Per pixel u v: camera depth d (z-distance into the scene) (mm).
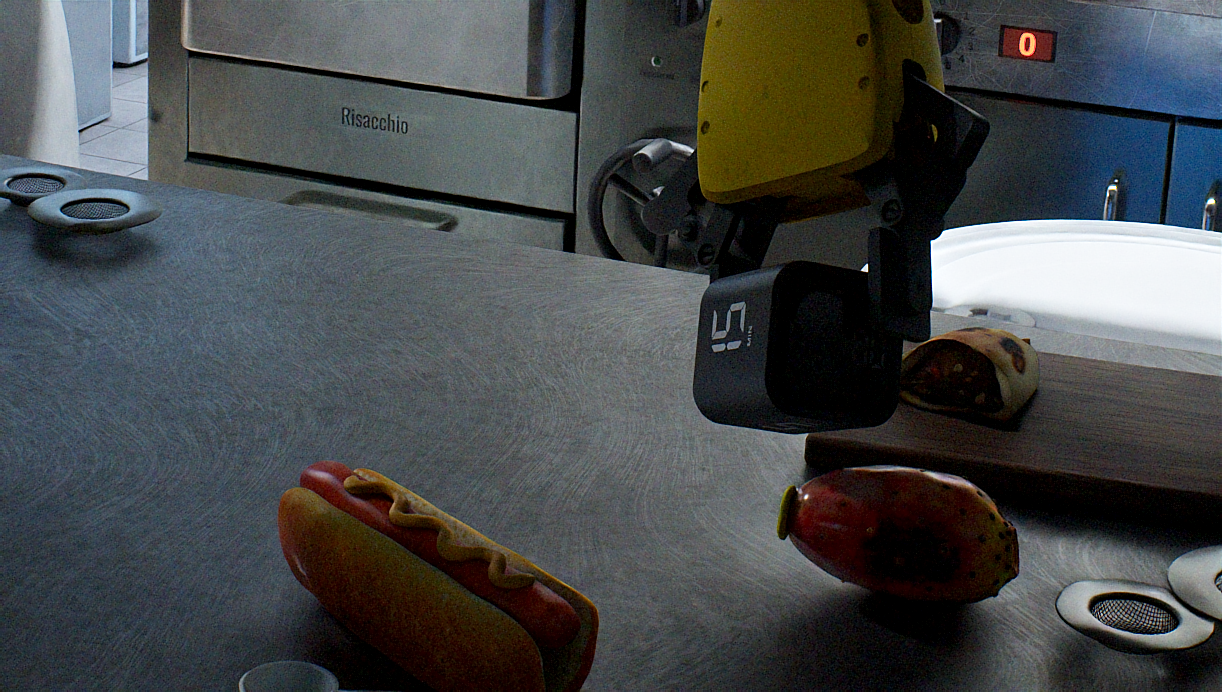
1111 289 1681
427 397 1009
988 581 808
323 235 1235
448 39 2442
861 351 844
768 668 773
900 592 816
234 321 1092
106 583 807
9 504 867
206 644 767
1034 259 1762
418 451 948
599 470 938
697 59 2404
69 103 2010
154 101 2660
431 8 2443
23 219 1230
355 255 1203
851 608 822
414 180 2552
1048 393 1009
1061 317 1613
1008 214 2289
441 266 1193
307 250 1207
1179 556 875
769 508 908
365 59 2483
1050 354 1060
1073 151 2254
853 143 863
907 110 884
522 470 934
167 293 1126
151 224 1236
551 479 926
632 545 867
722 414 864
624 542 870
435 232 1251
